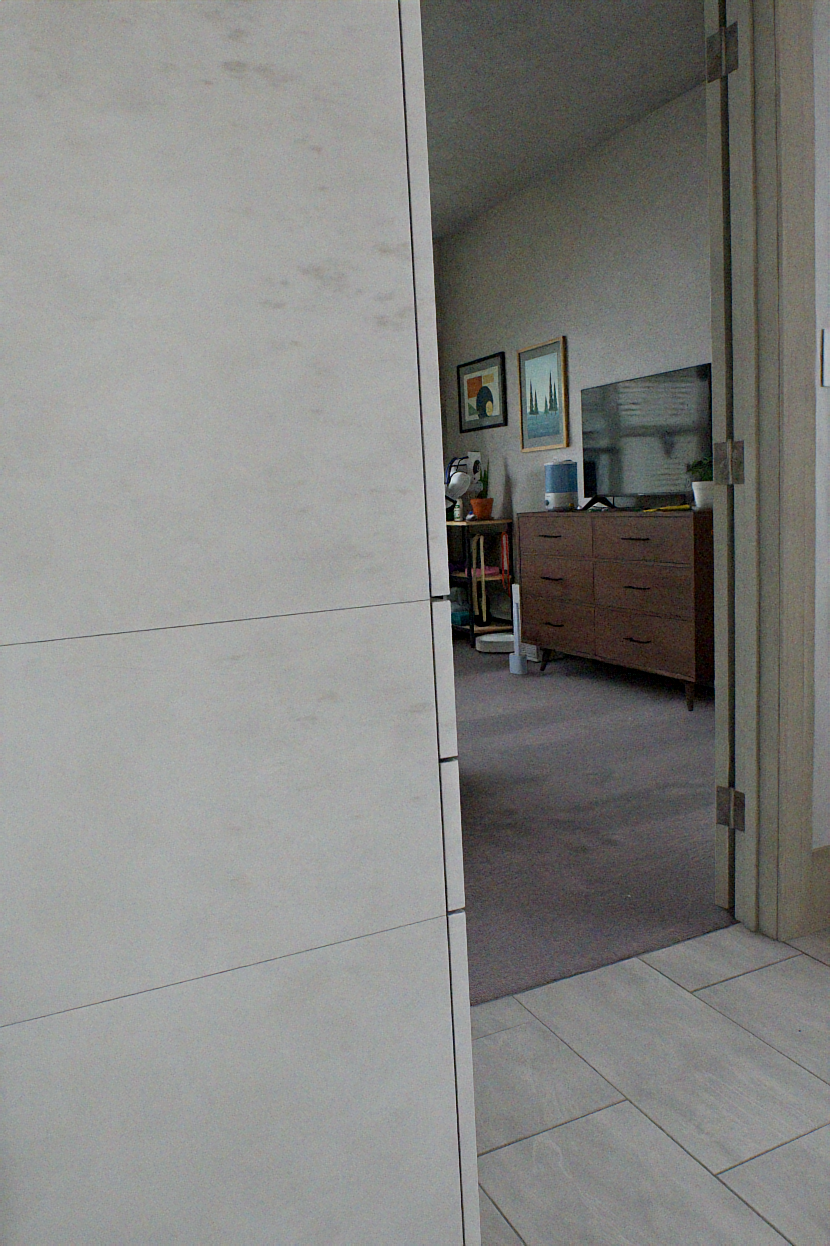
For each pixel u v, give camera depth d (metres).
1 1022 0.681
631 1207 1.276
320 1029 0.790
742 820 2.049
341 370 0.733
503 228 5.716
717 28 1.849
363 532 0.756
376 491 0.757
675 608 3.961
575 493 4.968
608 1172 1.346
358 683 0.769
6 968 0.678
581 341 5.125
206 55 0.665
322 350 0.725
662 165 4.382
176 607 0.701
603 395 4.699
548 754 3.502
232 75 0.674
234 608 0.719
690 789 3.012
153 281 0.668
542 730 3.853
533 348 5.527
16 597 0.654
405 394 0.758
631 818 2.783
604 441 4.735
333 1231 0.817
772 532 1.882
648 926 2.097
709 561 3.854
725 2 1.854
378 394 0.748
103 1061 0.715
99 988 0.708
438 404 0.772
